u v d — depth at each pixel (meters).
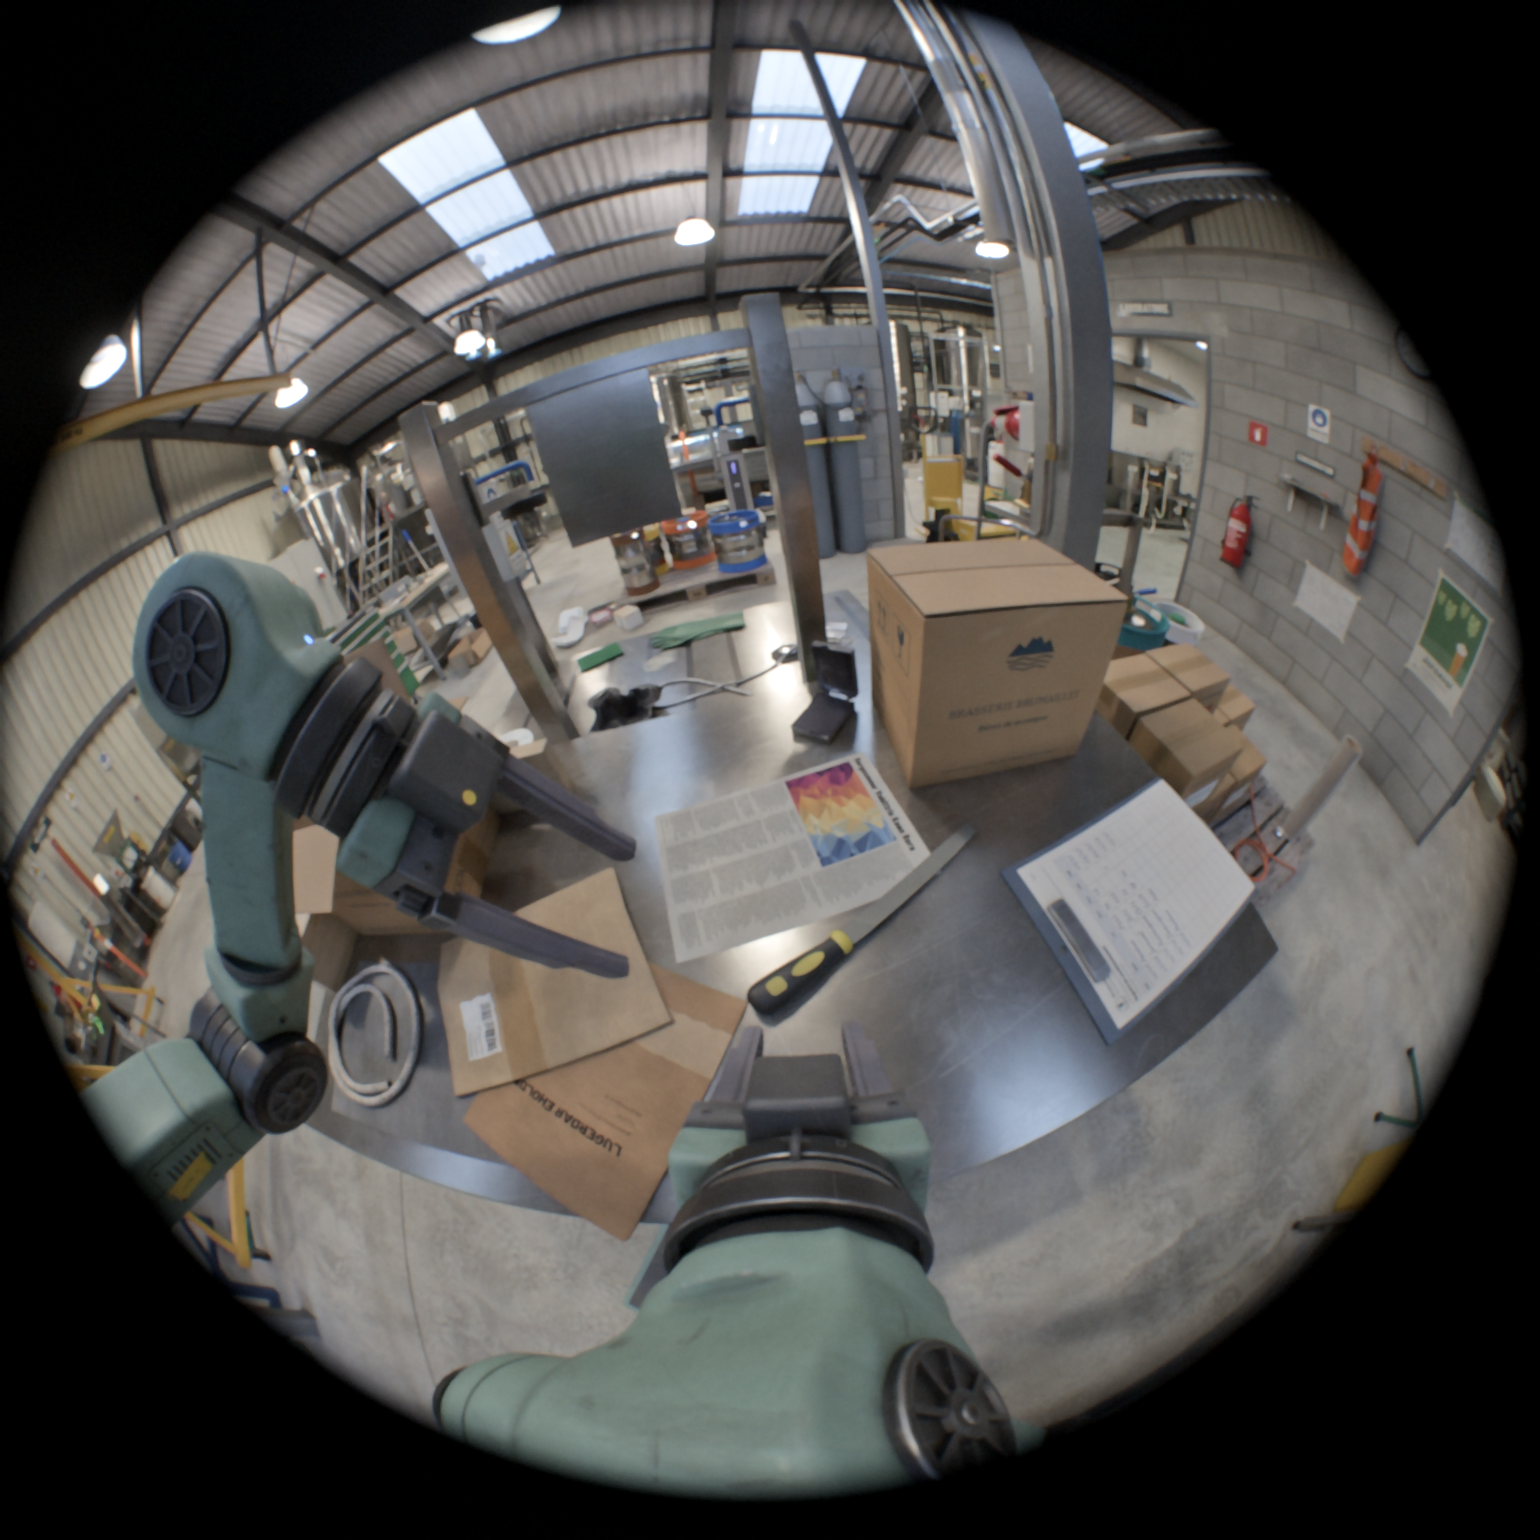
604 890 0.474
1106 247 2.252
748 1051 0.189
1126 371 2.394
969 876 0.420
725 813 0.547
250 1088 0.066
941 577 0.418
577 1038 0.339
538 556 6.103
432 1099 0.279
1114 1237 0.285
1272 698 1.355
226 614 0.061
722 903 0.451
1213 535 1.659
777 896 0.448
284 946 0.127
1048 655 0.396
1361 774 0.761
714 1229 0.060
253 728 0.076
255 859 0.114
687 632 1.344
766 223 3.288
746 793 0.566
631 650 1.335
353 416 4.495
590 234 2.932
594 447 0.494
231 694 0.068
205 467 1.863
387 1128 0.237
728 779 0.591
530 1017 0.358
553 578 4.667
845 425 2.667
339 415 4.156
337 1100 0.244
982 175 0.181
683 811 0.560
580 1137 0.264
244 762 0.075
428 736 0.124
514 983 0.387
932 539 3.192
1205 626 1.962
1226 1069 0.471
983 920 0.379
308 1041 0.130
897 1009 0.334
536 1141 0.257
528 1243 0.491
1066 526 0.555
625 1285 0.428
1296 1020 0.410
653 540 3.161
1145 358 2.342
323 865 0.272
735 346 0.422
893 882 0.435
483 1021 0.355
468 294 3.192
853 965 0.376
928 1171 0.081
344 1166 0.504
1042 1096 0.235
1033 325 0.382
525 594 1.174
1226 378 0.908
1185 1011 0.231
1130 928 0.317
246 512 3.106
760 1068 0.119
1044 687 0.425
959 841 0.448
